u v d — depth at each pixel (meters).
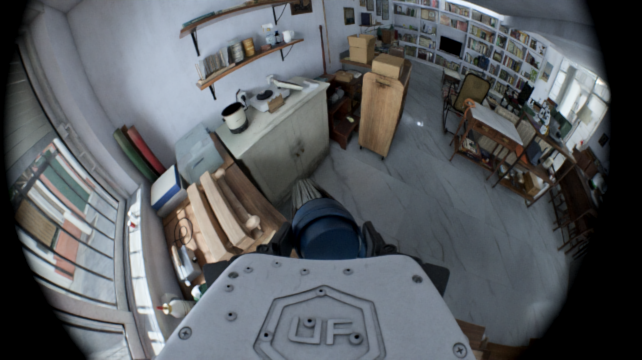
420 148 1.678
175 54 0.670
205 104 0.987
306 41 1.574
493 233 0.501
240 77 1.156
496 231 0.488
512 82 1.468
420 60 4.078
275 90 1.260
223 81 1.049
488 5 0.980
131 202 0.388
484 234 0.571
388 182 1.464
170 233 0.466
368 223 0.113
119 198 0.324
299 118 1.249
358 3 2.105
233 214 0.520
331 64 2.090
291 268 0.053
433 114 2.108
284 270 0.051
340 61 2.193
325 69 1.900
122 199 0.346
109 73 0.308
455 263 0.575
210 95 0.999
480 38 1.934
